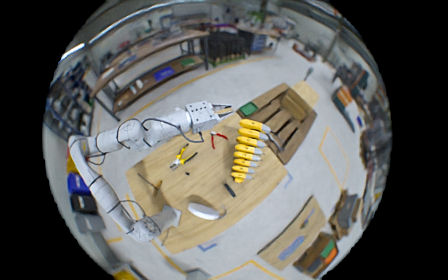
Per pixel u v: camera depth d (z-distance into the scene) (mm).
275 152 987
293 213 1015
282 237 826
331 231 640
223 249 851
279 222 983
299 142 1009
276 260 636
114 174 1187
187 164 651
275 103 1235
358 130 1698
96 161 1231
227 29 4809
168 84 2005
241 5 4175
